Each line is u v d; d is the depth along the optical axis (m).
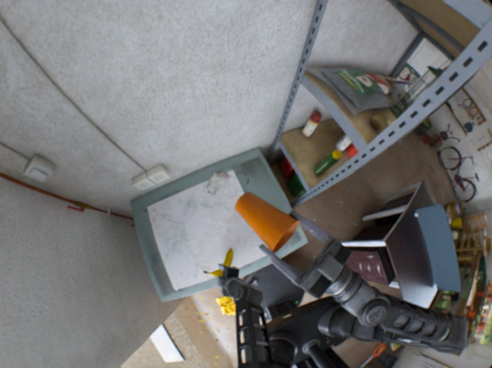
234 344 1.071
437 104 0.105
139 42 0.184
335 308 0.435
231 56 0.317
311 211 1.597
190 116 0.462
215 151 0.728
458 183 1.561
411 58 1.095
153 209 0.725
